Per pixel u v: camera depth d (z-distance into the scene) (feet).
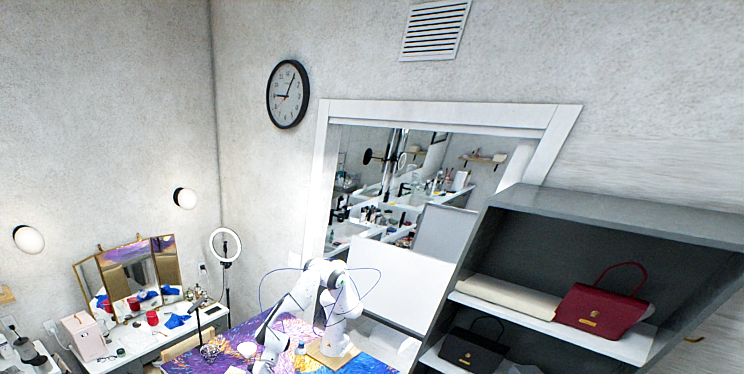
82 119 6.083
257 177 7.601
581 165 3.858
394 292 8.295
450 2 4.027
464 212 9.568
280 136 6.662
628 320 3.574
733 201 3.234
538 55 3.723
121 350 7.627
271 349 5.534
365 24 4.778
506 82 4.002
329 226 12.181
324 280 4.991
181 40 6.489
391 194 14.533
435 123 4.698
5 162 5.680
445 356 5.316
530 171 4.168
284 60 5.756
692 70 3.083
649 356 3.497
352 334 10.920
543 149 3.997
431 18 4.216
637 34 3.208
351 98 5.364
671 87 3.202
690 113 3.191
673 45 3.096
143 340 8.132
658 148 3.415
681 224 3.064
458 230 9.943
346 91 5.372
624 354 3.598
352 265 8.858
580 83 3.595
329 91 5.568
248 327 7.550
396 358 9.954
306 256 7.531
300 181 6.795
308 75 5.704
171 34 6.332
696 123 3.191
